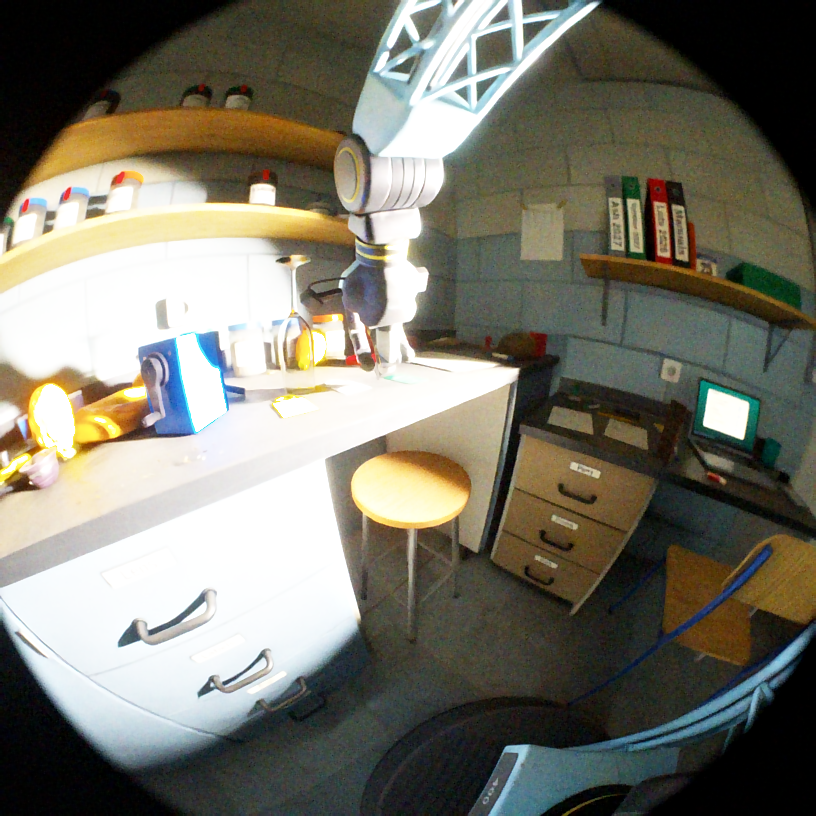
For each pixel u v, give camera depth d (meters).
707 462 0.407
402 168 0.149
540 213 0.870
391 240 0.218
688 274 0.402
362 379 0.479
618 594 0.759
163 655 0.139
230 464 0.190
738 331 0.424
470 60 0.059
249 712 0.247
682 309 0.597
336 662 0.427
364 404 0.339
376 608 0.845
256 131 0.318
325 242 0.717
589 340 0.936
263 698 0.275
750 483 0.294
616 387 0.902
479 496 0.917
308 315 0.784
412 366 0.614
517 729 0.261
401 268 0.263
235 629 0.229
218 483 0.181
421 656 0.661
